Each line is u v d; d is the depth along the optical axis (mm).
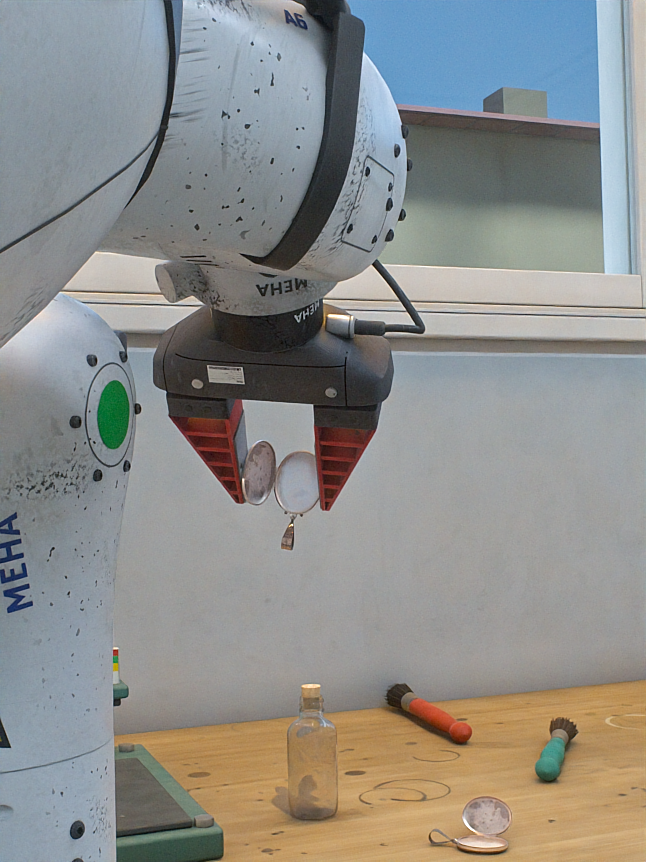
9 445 358
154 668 1230
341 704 1304
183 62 300
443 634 1352
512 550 1388
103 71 160
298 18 331
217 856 820
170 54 182
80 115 159
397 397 1341
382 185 387
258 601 1273
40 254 167
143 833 812
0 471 357
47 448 365
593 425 1434
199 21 303
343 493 1313
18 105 146
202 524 1254
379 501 1329
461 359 1372
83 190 169
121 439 398
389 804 943
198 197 314
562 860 803
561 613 1409
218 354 564
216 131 308
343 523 1312
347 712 1295
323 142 333
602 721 1221
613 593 1436
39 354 366
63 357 371
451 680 1353
